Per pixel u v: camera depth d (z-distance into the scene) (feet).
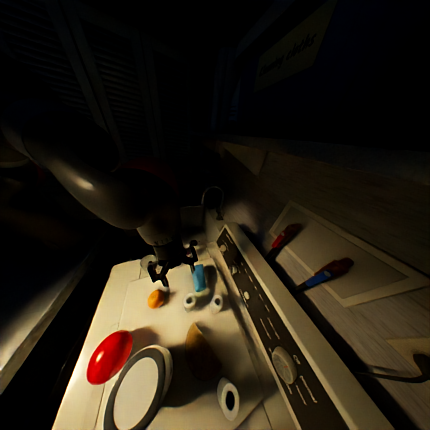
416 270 0.681
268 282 1.301
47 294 1.335
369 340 0.917
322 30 0.406
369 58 0.335
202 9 2.259
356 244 0.896
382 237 0.801
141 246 5.153
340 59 0.379
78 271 1.606
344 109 0.404
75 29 1.954
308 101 0.488
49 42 1.958
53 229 1.618
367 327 0.919
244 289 1.513
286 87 0.559
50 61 2.048
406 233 0.715
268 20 0.539
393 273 0.752
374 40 0.319
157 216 0.688
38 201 3.126
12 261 1.556
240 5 1.793
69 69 2.183
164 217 0.733
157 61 2.490
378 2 0.300
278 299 1.169
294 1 0.437
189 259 1.168
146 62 2.430
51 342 2.679
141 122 2.994
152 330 1.166
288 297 1.197
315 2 0.411
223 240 2.077
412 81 0.365
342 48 0.374
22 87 0.563
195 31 2.386
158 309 1.308
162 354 0.779
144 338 1.115
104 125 2.759
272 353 1.041
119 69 2.365
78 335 2.611
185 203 5.138
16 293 1.303
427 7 0.264
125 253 4.764
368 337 0.920
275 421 0.904
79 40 2.024
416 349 0.721
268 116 0.685
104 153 0.714
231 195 2.794
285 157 1.395
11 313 1.175
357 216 0.900
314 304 1.279
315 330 1.004
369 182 0.826
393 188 0.739
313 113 0.477
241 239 1.812
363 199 0.861
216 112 1.686
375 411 0.716
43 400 1.953
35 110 0.540
